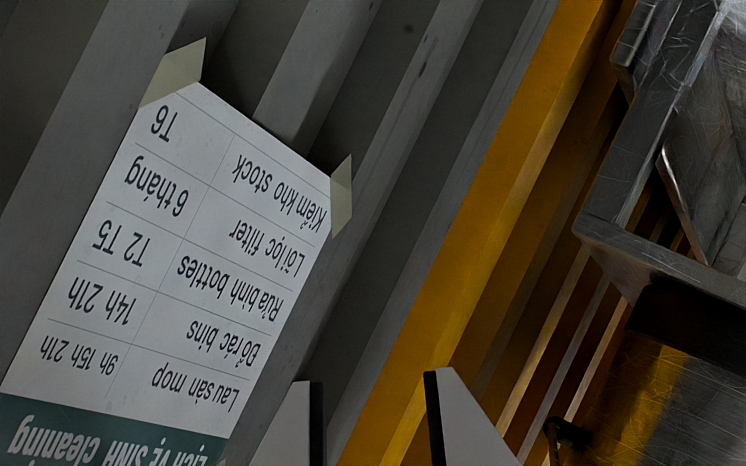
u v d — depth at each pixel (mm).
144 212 534
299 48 590
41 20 460
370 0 688
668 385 925
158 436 614
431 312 930
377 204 738
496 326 1049
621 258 947
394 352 928
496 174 935
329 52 617
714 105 1228
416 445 1044
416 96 725
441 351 945
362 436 926
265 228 623
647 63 963
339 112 698
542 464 1399
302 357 732
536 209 1054
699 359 917
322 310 730
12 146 458
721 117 1280
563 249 1171
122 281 540
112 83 481
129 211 525
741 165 1496
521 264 1051
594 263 1290
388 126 708
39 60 459
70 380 536
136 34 482
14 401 510
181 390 615
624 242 922
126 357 564
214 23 570
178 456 638
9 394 505
